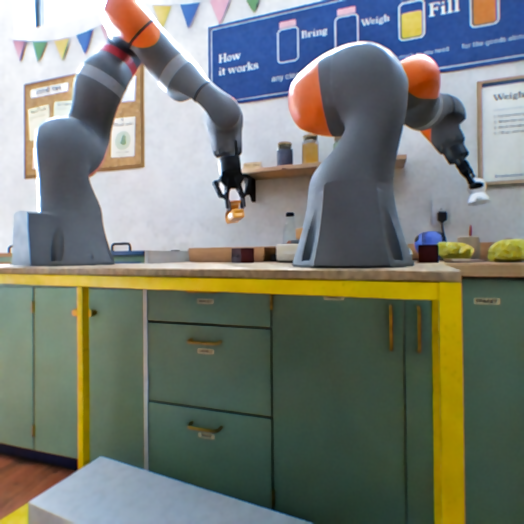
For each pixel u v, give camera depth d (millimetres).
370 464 988
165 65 1041
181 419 1175
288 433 1061
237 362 1114
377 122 624
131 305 1358
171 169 1855
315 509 1035
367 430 991
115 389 1379
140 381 1343
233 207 1181
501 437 890
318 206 660
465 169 1233
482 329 904
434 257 941
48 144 944
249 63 1716
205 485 1146
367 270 522
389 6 1518
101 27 1990
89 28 2028
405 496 959
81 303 1263
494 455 894
